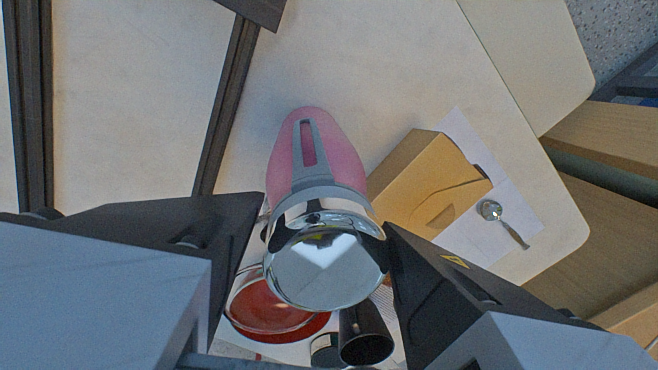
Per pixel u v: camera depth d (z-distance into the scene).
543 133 0.623
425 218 0.281
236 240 0.064
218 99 0.240
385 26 0.245
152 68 0.239
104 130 0.260
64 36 0.220
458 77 0.276
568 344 0.050
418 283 0.078
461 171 0.258
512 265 0.438
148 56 0.234
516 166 0.340
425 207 0.274
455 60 0.267
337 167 0.122
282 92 0.262
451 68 0.270
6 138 0.253
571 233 0.416
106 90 0.244
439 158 0.248
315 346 0.454
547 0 0.485
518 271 0.447
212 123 0.250
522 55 0.529
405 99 0.280
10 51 0.205
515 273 0.449
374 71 0.263
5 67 0.226
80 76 0.236
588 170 0.639
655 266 0.441
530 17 0.496
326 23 0.238
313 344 0.462
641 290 0.425
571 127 0.621
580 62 0.549
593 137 0.567
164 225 0.054
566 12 0.499
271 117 0.273
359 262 0.090
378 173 0.297
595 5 0.848
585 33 0.888
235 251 0.066
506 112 0.301
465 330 0.056
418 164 0.248
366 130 0.292
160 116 0.260
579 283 0.503
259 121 0.274
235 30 0.216
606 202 0.549
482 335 0.052
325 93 0.268
